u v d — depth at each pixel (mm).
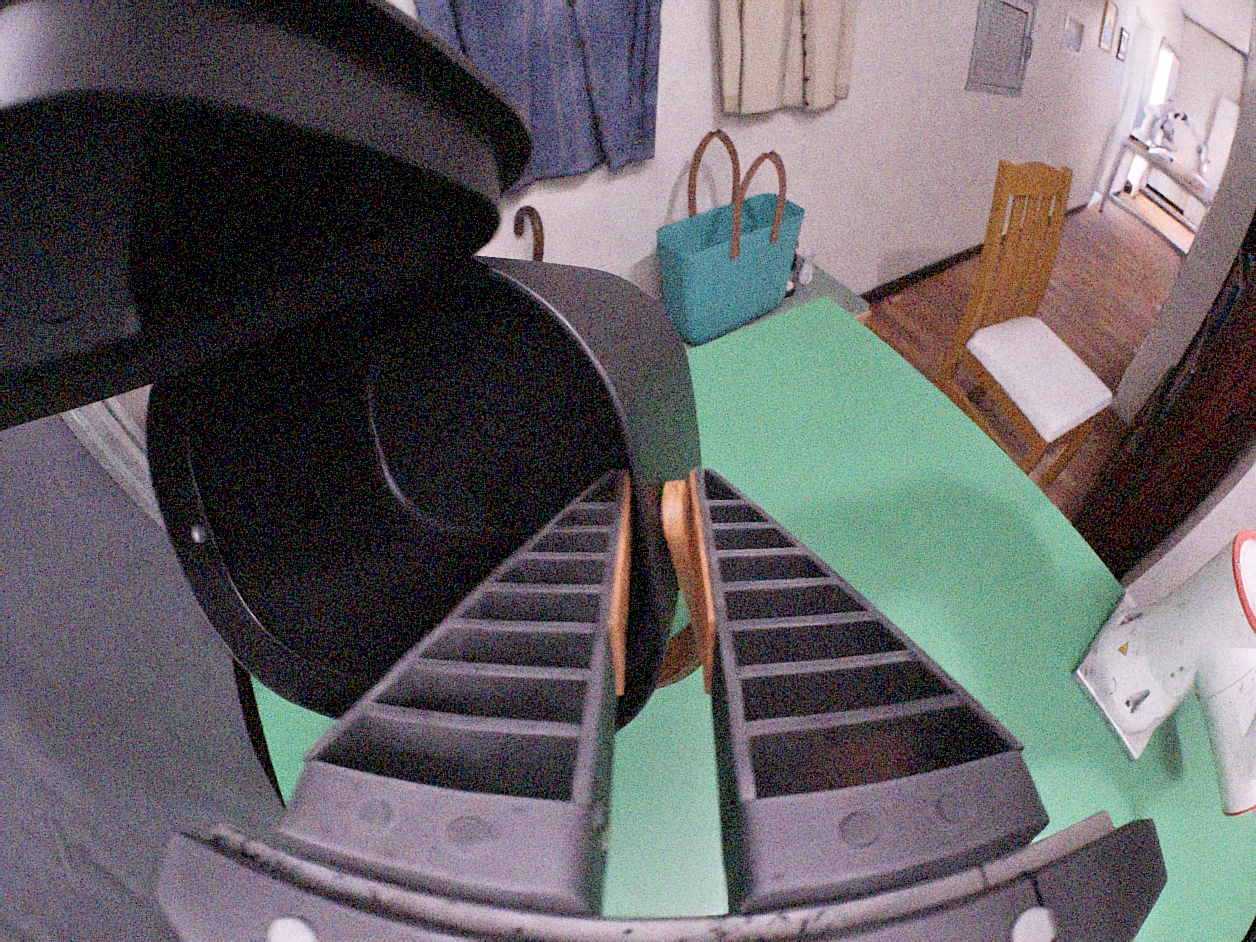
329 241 92
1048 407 1180
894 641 76
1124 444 1376
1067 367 1250
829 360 697
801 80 1164
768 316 1440
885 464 591
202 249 68
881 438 615
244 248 77
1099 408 1223
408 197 81
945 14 1209
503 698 75
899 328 2119
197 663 382
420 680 74
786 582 92
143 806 188
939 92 1493
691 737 425
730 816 58
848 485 576
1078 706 392
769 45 1018
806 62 1110
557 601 93
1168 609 324
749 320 1403
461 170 55
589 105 954
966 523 538
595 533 111
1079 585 476
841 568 516
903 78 1369
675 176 1270
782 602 92
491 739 64
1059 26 1469
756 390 666
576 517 122
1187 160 3465
